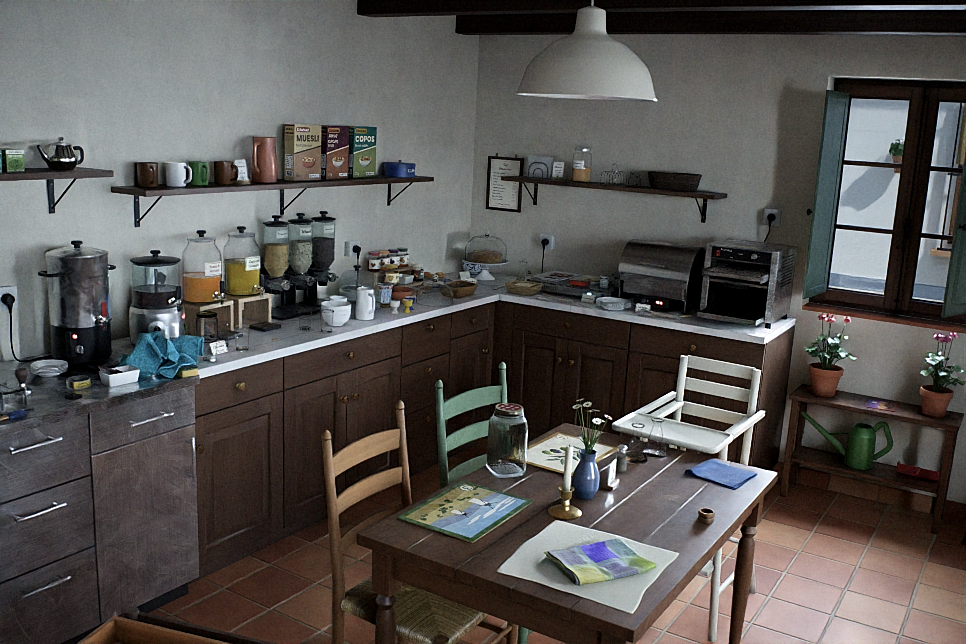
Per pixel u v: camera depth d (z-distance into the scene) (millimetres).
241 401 3591
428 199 5426
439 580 2373
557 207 5499
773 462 4913
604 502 2720
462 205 5739
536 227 5597
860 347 4687
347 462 2722
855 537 4311
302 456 3952
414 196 5305
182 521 3358
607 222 5341
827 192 4571
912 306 4607
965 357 4425
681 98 4993
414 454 4678
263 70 4181
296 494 3965
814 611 3617
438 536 2446
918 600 3732
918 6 3317
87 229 3538
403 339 4445
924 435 4583
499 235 5748
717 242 4712
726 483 2896
